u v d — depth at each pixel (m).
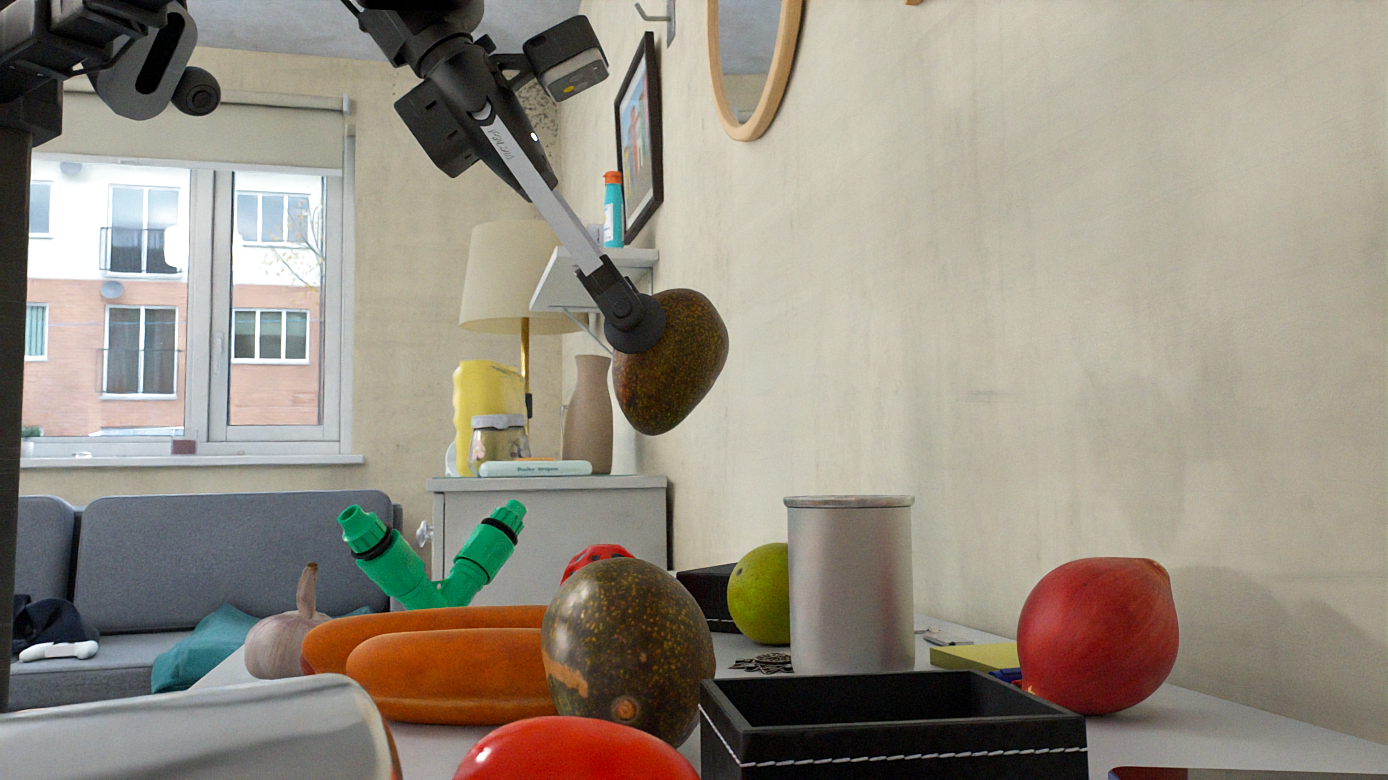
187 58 1.040
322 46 3.602
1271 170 0.535
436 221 3.726
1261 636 0.540
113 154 3.493
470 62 0.679
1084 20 0.691
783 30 1.233
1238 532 0.555
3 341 1.026
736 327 1.508
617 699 0.399
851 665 0.565
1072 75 0.704
